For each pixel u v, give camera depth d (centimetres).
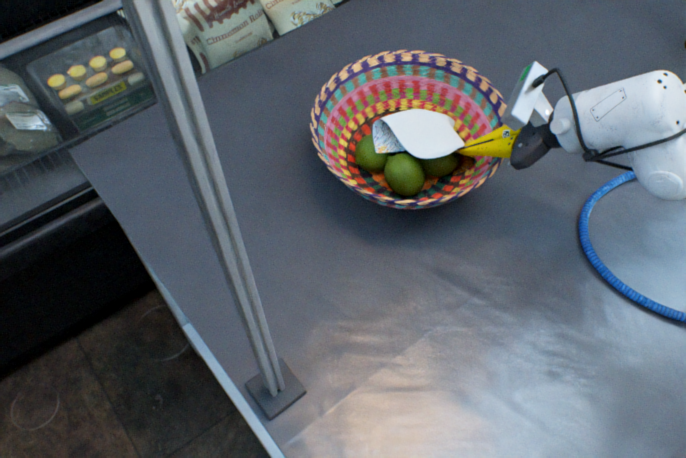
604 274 92.9
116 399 177.4
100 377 180.8
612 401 84.2
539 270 94.6
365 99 106.8
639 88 70.7
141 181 104.3
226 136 109.1
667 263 94.9
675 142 71.3
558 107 79.4
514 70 116.4
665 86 69.5
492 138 92.0
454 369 86.7
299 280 94.2
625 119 72.1
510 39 120.6
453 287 93.3
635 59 117.3
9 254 137.9
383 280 94.0
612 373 86.2
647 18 123.0
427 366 87.0
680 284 93.0
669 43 119.3
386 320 90.6
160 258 96.5
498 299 92.1
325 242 97.6
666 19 122.8
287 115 111.4
